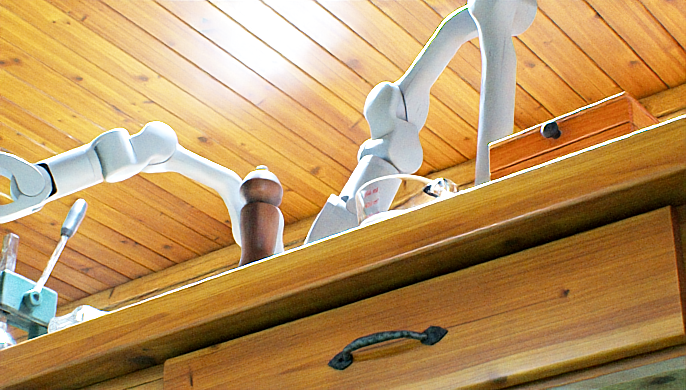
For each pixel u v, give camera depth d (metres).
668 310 1.153
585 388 1.220
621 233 1.215
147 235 5.344
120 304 5.720
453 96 4.440
